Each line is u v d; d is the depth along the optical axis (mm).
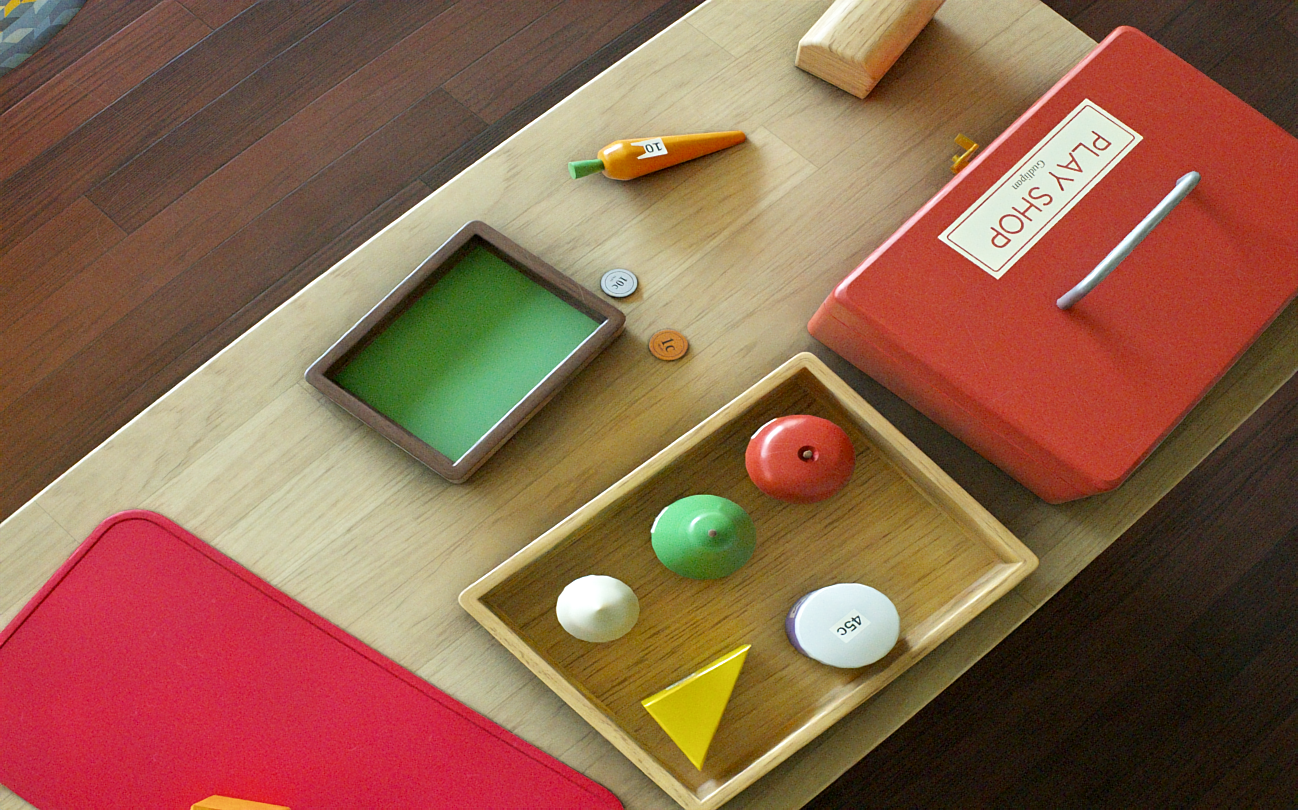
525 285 736
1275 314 665
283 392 728
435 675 700
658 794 691
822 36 732
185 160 1567
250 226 1553
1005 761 1456
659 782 659
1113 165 677
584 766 693
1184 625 1491
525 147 759
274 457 720
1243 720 1471
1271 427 1540
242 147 1572
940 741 1459
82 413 1504
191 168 1566
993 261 664
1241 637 1490
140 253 1543
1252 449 1534
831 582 709
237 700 693
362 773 687
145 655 696
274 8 1610
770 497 717
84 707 689
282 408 726
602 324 718
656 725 692
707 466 719
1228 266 668
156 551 707
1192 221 673
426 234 747
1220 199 676
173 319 1529
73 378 1512
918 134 768
